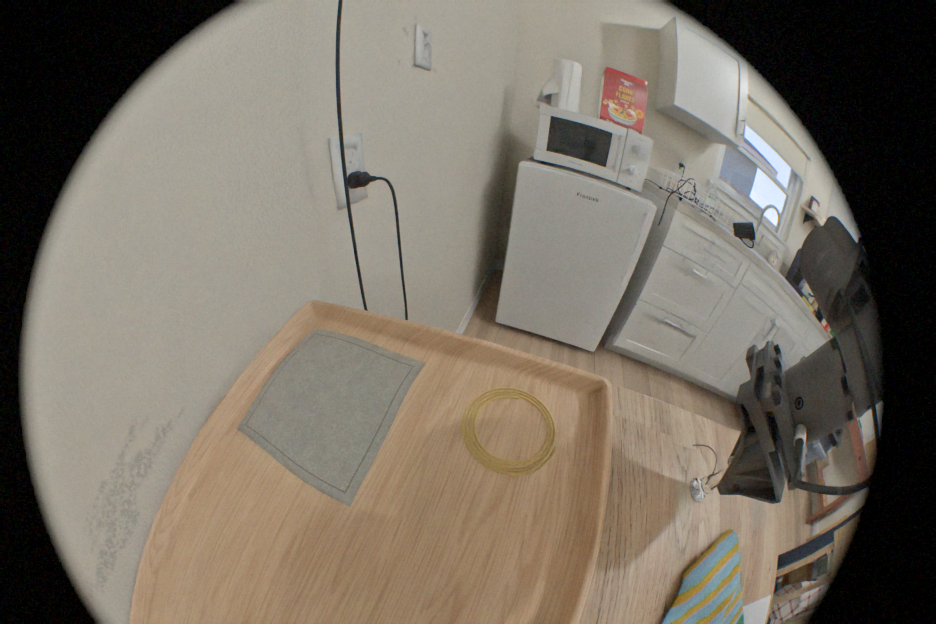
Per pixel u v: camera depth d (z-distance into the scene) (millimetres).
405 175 432
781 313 542
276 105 132
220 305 201
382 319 271
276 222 230
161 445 149
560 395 242
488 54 428
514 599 136
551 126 662
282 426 211
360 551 155
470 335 1372
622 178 703
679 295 869
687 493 178
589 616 125
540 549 158
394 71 231
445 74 342
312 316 301
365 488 185
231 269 199
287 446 200
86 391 57
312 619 115
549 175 744
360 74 188
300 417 218
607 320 1105
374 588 138
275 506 167
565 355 1308
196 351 185
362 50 153
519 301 1227
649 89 485
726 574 99
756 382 89
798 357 563
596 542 140
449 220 737
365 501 179
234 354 237
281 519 161
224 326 214
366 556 153
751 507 146
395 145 357
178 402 170
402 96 290
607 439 189
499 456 205
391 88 256
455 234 830
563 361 1282
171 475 160
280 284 276
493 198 1169
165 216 99
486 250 1379
